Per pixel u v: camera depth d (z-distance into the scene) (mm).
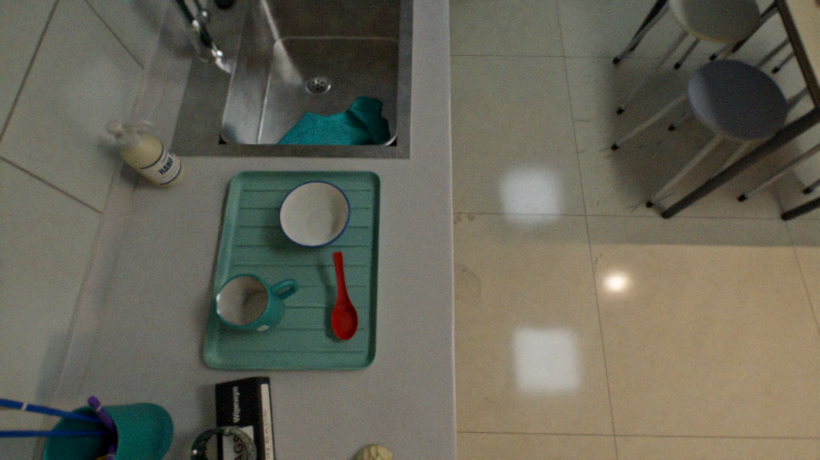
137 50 771
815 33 1020
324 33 1072
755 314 1517
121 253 716
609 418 1404
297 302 680
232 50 862
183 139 790
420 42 867
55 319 602
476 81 1882
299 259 705
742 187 1691
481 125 1803
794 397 1419
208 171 768
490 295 1551
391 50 1067
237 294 638
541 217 1655
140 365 652
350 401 632
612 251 1604
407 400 632
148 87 792
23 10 542
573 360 1469
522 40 1960
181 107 815
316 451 609
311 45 1076
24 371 554
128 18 744
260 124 993
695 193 1451
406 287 691
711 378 1444
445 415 624
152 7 812
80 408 515
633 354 1474
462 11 2025
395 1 966
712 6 1434
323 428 619
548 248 1611
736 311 1521
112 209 703
